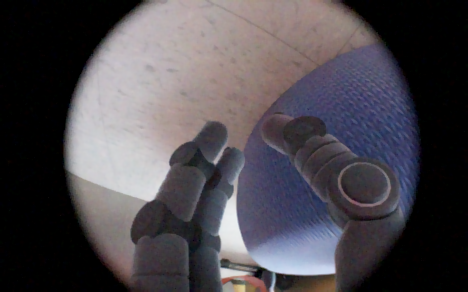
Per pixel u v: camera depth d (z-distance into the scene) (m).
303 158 0.078
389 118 0.100
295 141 0.083
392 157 0.093
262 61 0.195
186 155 0.092
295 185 0.141
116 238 0.390
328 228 0.124
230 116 0.256
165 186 0.080
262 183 0.175
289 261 0.209
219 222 0.102
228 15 0.159
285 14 0.156
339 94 0.135
